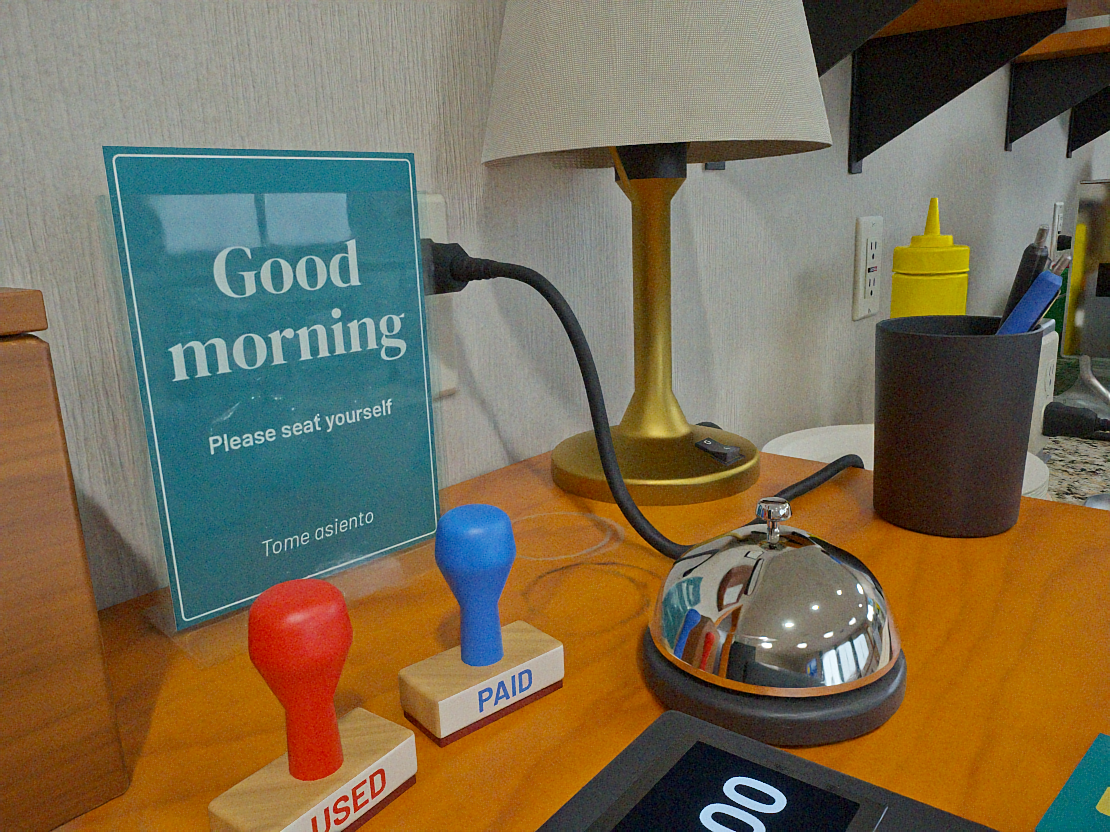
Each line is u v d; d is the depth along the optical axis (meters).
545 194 0.532
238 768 0.243
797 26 0.400
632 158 0.447
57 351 0.330
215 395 0.317
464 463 0.507
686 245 0.662
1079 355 1.025
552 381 0.559
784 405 0.831
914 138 1.014
